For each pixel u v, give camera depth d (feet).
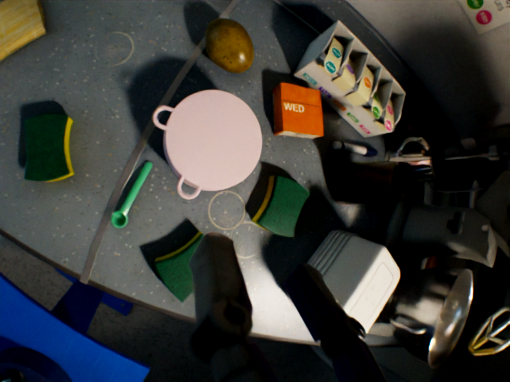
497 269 1.660
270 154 1.308
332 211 1.478
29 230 0.786
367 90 1.260
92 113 0.934
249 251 1.240
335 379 5.331
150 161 1.050
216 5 1.195
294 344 4.775
